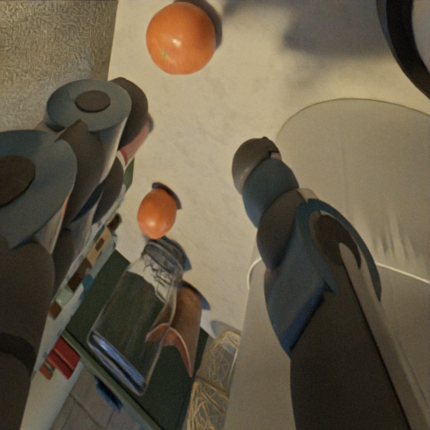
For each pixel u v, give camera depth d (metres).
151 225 0.332
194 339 0.439
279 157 0.098
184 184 0.348
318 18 0.173
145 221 0.334
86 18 0.324
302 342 0.055
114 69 0.307
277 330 0.063
